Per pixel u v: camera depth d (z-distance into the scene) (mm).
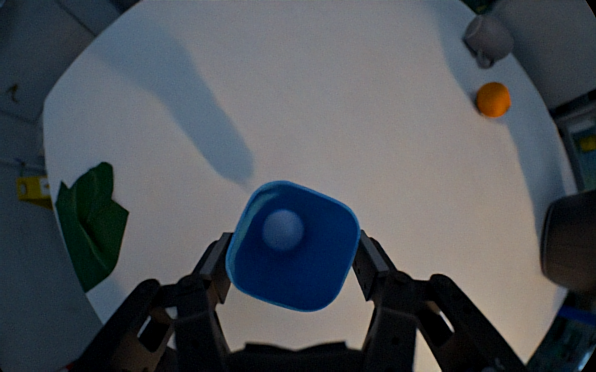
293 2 280
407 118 247
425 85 254
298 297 94
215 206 234
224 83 256
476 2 1247
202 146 244
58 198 237
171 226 231
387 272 69
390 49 263
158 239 229
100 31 805
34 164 735
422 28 273
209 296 66
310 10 276
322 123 246
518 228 221
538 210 223
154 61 268
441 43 269
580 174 221
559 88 213
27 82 538
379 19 274
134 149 246
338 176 237
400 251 224
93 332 618
